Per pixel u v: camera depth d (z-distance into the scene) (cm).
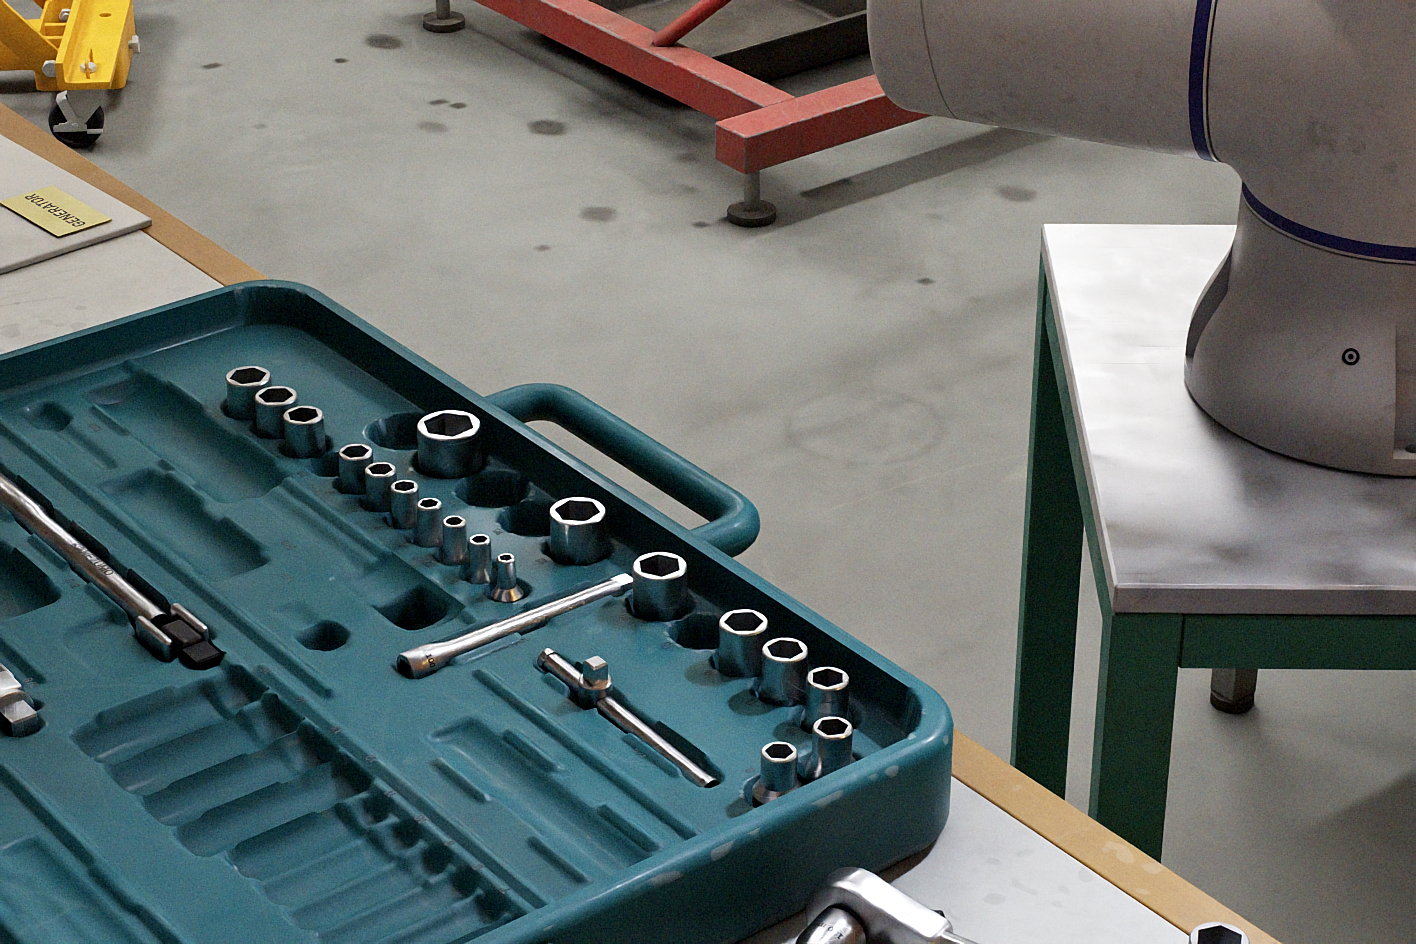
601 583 109.8
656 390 324.9
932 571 291.4
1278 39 140.1
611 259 354.4
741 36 418.3
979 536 297.4
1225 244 169.8
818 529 298.6
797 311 342.1
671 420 318.8
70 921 92.9
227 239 359.2
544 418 120.8
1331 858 250.6
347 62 410.2
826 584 289.3
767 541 296.5
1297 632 138.4
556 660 104.9
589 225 362.9
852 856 97.7
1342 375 145.0
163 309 126.7
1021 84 147.0
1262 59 140.7
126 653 106.5
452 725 102.2
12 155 151.9
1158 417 151.5
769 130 357.1
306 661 105.6
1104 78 144.6
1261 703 271.1
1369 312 144.2
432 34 419.6
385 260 354.1
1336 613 137.7
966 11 145.7
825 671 102.2
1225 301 150.5
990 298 345.1
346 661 105.6
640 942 92.7
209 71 407.1
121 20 395.7
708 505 113.2
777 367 329.7
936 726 99.1
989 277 350.1
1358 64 138.9
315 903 93.8
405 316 340.9
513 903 93.0
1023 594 182.0
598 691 102.8
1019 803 103.2
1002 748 264.8
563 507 112.3
